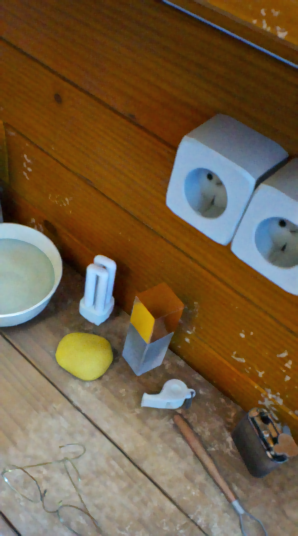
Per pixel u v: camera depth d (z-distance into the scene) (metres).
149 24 0.349
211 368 0.554
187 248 0.462
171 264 0.495
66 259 0.655
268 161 0.324
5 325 0.565
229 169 0.325
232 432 0.527
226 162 0.324
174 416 0.534
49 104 0.486
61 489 0.506
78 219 0.573
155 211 0.465
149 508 0.496
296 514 0.492
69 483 0.509
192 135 0.337
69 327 0.601
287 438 0.460
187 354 0.573
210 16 0.313
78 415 0.546
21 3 0.431
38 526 0.489
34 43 0.450
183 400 0.537
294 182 0.313
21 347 0.588
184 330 0.548
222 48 0.320
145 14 0.347
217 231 0.367
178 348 0.580
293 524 0.487
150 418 0.543
